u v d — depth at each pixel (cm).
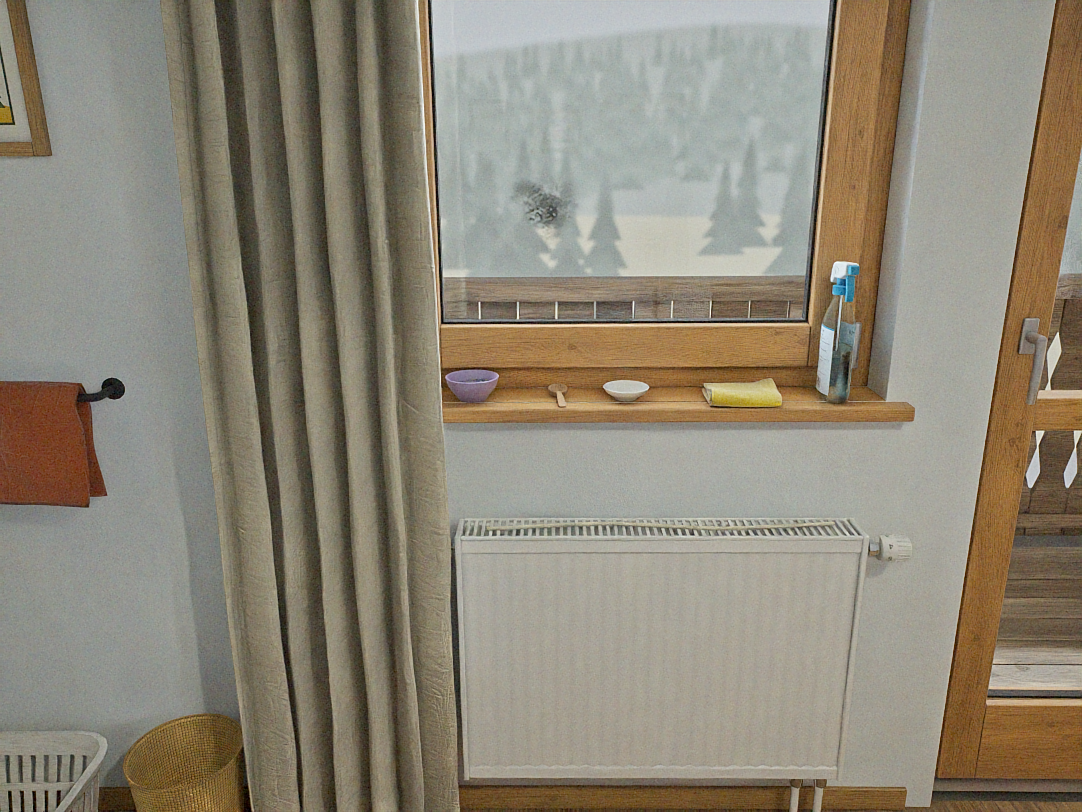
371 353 152.3
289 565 156.1
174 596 178.6
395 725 175.5
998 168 152.4
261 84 136.7
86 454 159.7
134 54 147.9
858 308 170.0
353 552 154.6
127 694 185.6
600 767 176.3
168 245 157.4
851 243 163.9
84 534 174.6
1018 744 196.8
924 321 160.5
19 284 159.7
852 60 154.4
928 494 170.7
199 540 174.8
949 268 157.6
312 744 172.5
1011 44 146.5
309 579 164.9
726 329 169.0
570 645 168.5
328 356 150.9
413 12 128.9
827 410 161.1
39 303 160.7
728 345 169.9
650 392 171.3
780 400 160.8
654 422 166.7
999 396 172.6
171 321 161.5
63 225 156.5
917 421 166.3
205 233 143.9
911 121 153.7
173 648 182.3
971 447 167.8
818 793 181.8
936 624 179.3
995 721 195.0
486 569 163.3
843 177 160.3
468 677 170.7
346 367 142.7
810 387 174.2
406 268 145.1
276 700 162.6
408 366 151.7
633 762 176.3
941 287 158.7
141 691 185.4
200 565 176.5
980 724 195.3
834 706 171.7
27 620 180.5
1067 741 196.4
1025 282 165.9
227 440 153.2
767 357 170.6
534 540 161.4
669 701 171.6
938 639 180.3
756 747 174.6
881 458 168.6
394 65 135.3
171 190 154.5
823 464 169.0
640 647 168.1
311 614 167.1
